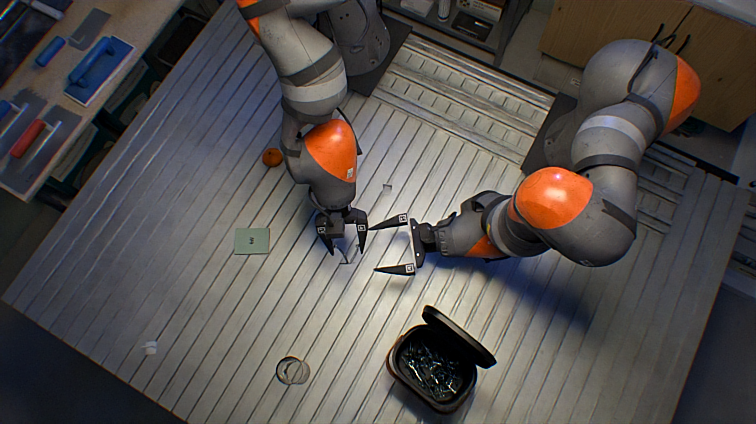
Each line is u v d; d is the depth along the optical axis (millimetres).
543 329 1432
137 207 1587
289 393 1397
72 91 1602
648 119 1066
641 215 1483
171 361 1431
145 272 1521
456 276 1484
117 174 1610
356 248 1517
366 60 1607
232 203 1570
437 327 1295
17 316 2191
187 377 1416
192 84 1715
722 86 1829
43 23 1667
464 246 1343
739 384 2030
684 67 1135
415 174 1584
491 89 1668
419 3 2483
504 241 1153
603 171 1022
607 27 1862
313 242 1527
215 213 1562
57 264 1526
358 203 1572
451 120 1592
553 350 1413
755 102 1815
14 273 2251
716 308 2125
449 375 1375
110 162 1624
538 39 2549
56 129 1580
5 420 2060
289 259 1512
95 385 2095
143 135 1650
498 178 1572
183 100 1686
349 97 1672
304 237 1531
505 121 1591
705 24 1650
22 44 1643
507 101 1666
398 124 1637
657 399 1366
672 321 1428
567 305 1450
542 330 1431
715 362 2059
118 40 1657
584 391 1378
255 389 1402
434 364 1403
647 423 1349
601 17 1837
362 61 1604
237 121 1656
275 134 1651
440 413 1272
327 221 1242
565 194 937
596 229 937
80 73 1556
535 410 1367
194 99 1686
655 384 1378
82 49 1669
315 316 1459
